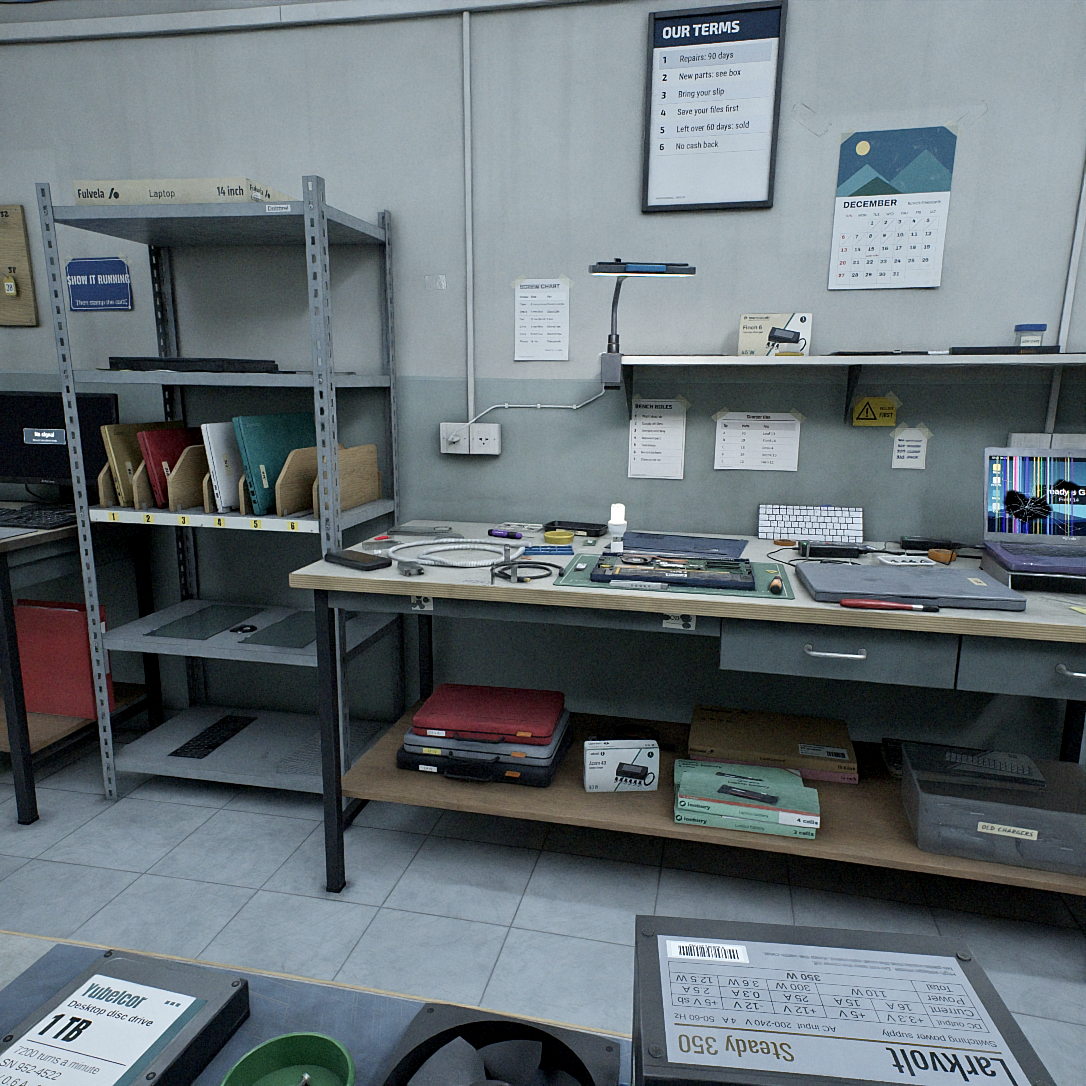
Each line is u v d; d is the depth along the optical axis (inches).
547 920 71.37
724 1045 11.83
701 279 82.86
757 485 85.62
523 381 88.81
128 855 80.89
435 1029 18.44
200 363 82.01
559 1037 18.25
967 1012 12.55
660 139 80.88
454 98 84.68
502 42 82.65
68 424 83.01
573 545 80.45
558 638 93.80
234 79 89.27
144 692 102.07
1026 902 75.19
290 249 91.63
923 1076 11.41
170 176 93.00
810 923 71.54
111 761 90.20
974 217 76.76
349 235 83.89
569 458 89.39
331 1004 20.48
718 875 78.05
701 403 85.22
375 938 69.04
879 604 58.72
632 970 65.60
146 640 86.78
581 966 65.96
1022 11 73.10
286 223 77.97
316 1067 18.49
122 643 87.01
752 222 80.84
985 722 85.39
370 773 77.22
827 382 82.18
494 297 87.74
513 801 72.31
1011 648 58.22
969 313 78.35
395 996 20.86
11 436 96.22
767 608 59.98
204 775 88.08
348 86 86.78
